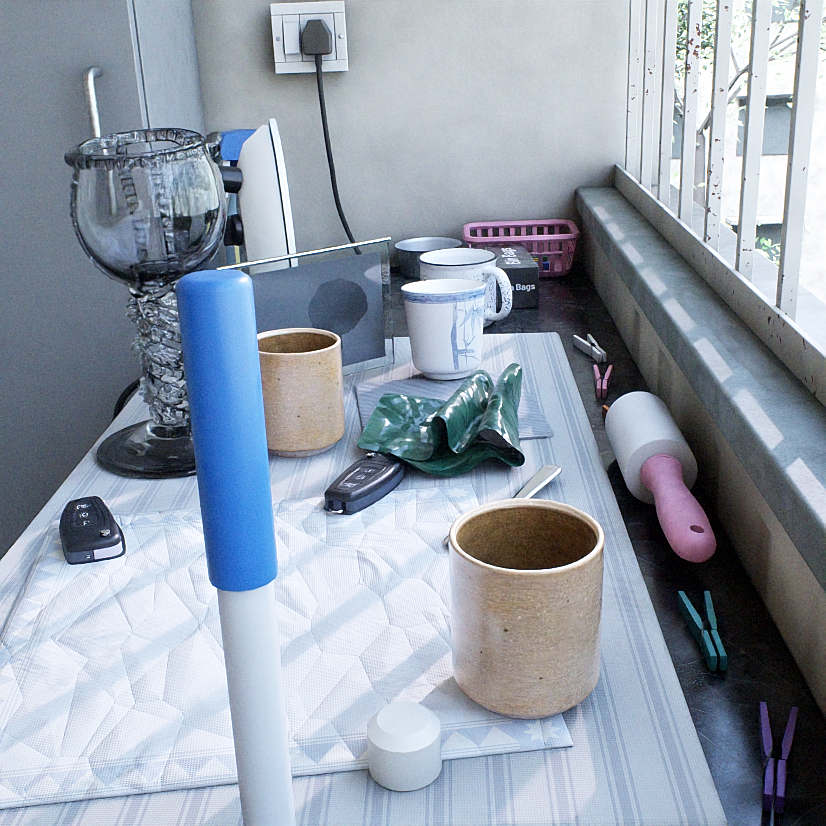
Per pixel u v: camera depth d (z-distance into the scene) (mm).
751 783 491
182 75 1338
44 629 616
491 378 998
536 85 1426
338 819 463
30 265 1228
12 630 616
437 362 980
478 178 1471
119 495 790
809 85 700
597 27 1398
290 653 583
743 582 660
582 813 461
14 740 521
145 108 1178
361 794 477
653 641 582
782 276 746
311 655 580
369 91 1433
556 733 510
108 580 667
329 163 1432
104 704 546
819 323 819
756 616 623
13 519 1346
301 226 1501
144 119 1173
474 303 970
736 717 537
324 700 542
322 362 817
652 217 1197
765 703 530
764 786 476
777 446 600
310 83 1432
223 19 1405
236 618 379
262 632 383
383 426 855
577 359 1086
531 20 1397
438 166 1467
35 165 1187
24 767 502
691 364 775
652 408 804
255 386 357
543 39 1405
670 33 1121
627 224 1213
